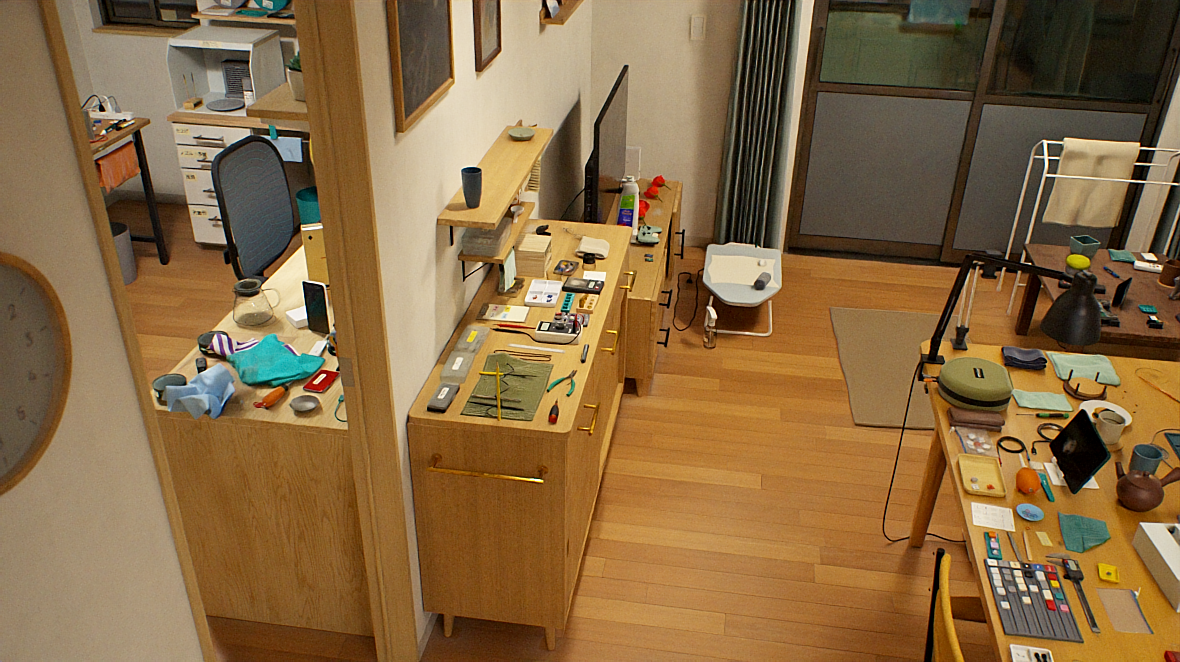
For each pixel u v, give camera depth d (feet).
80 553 4.081
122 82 17.610
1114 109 15.562
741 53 15.384
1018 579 7.041
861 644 9.636
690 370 13.954
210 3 16.670
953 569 10.582
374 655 9.366
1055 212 15.076
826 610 10.015
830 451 12.368
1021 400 9.074
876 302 15.899
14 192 3.515
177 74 15.800
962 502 7.808
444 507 8.613
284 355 9.136
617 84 14.038
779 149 16.112
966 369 9.109
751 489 11.673
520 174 9.485
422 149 7.997
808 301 15.870
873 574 10.484
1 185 3.450
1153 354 14.673
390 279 7.525
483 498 8.500
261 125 15.488
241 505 8.956
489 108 9.995
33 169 3.599
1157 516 7.721
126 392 4.293
